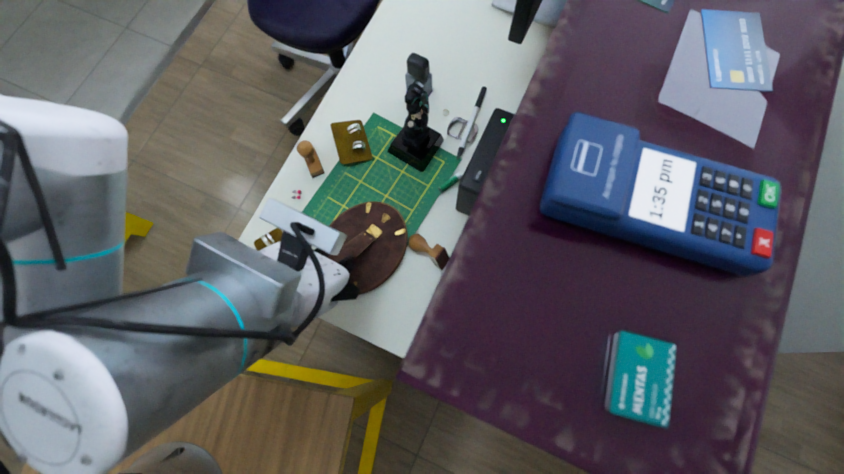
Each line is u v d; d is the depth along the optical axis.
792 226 0.347
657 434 0.304
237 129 1.598
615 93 0.383
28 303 0.282
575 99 0.382
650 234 0.318
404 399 1.326
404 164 0.714
